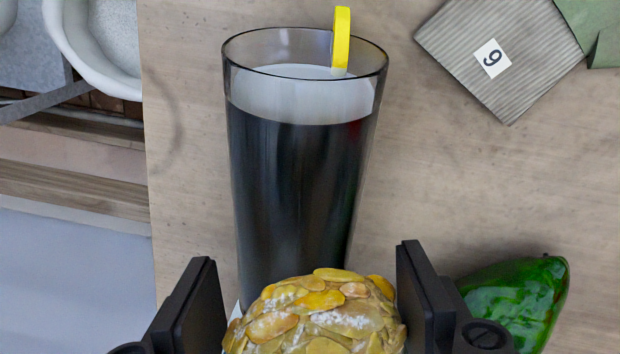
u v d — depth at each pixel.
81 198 0.760
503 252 0.250
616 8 0.178
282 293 0.122
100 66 0.809
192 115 0.242
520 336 0.218
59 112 1.098
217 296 0.133
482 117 0.216
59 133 1.106
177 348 0.100
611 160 0.216
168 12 0.217
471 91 0.203
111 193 0.772
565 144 0.216
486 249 0.251
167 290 0.309
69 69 1.009
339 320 0.115
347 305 0.118
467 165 0.229
